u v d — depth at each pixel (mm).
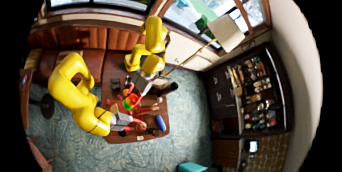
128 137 612
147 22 357
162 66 453
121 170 915
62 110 673
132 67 738
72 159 511
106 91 617
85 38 635
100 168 742
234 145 1568
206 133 2145
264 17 563
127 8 684
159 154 1358
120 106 653
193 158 1702
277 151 743
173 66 2050
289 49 410
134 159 1108
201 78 2641
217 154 1906
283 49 597
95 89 1103
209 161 1944
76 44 623
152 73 419
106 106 588
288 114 615
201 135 2027
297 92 425
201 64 1918
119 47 968
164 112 858
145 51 614
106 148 941
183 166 1322
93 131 218
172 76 2025
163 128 762
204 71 2545
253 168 1139
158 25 363
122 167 948
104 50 928
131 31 823
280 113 967
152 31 359
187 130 1839
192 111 2068
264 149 1109
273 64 962
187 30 1172
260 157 1115
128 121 410
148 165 1181
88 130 201
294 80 488
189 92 2181
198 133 1989
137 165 1089
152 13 748
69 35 470
